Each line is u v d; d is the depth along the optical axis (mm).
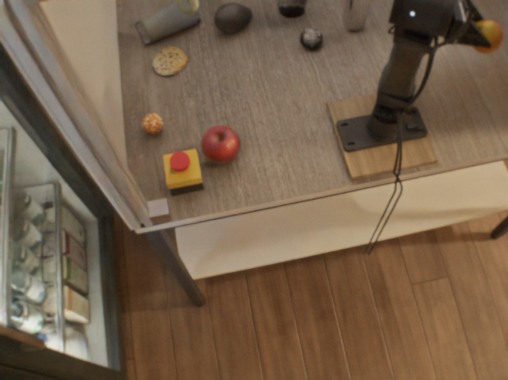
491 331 1584
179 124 1081
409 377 1539
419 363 1557
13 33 478
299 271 1715
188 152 986
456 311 1623
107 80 992
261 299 1679
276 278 1708
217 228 1552
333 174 1011
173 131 1074
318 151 1036
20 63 520
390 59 809
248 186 1008
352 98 1076
